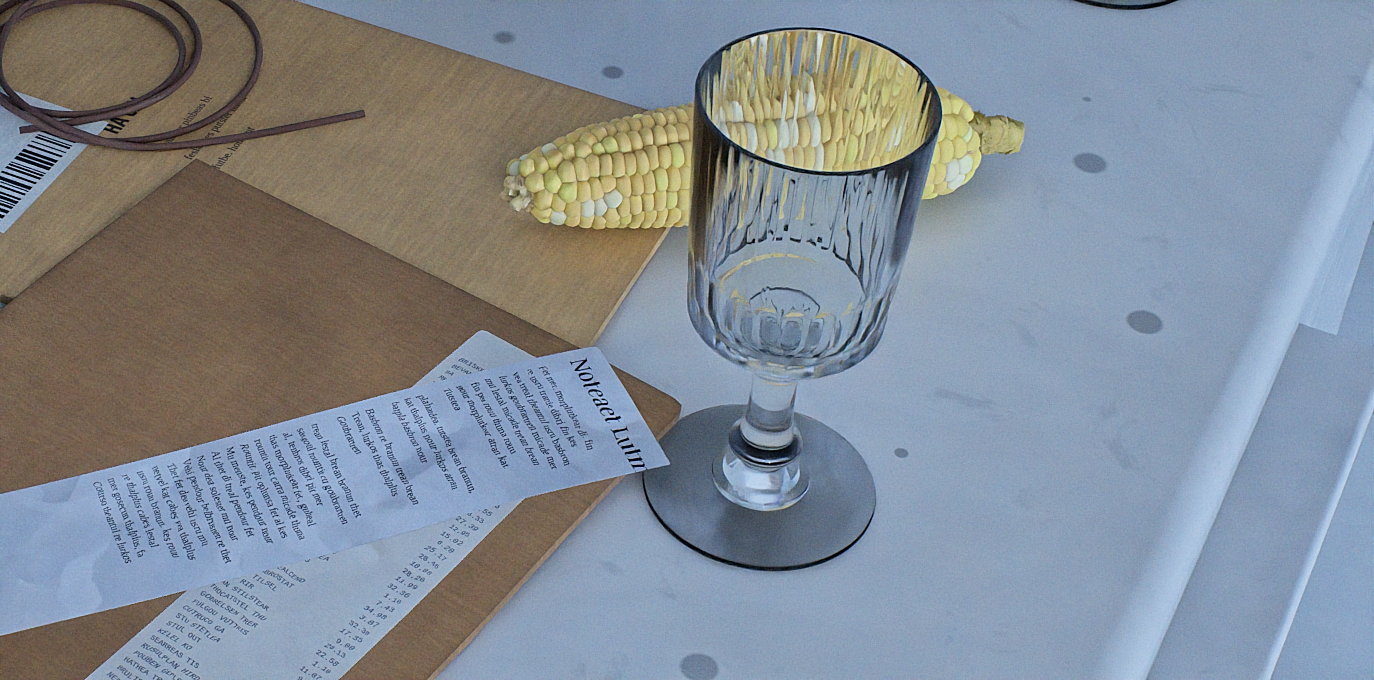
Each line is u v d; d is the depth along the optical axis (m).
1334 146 1.076
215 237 1.009
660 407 0.946
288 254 1.003
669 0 1.144
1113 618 0.884
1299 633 1.684
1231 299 1.004
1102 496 0.926
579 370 0.957
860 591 0.892
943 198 1.047
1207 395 0.965
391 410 0.939
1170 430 0.951
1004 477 0.932
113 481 0.918
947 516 0.918
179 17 1.121
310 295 0.986
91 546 0.895
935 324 0.991
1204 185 1.055
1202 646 0.901
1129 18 1.139
